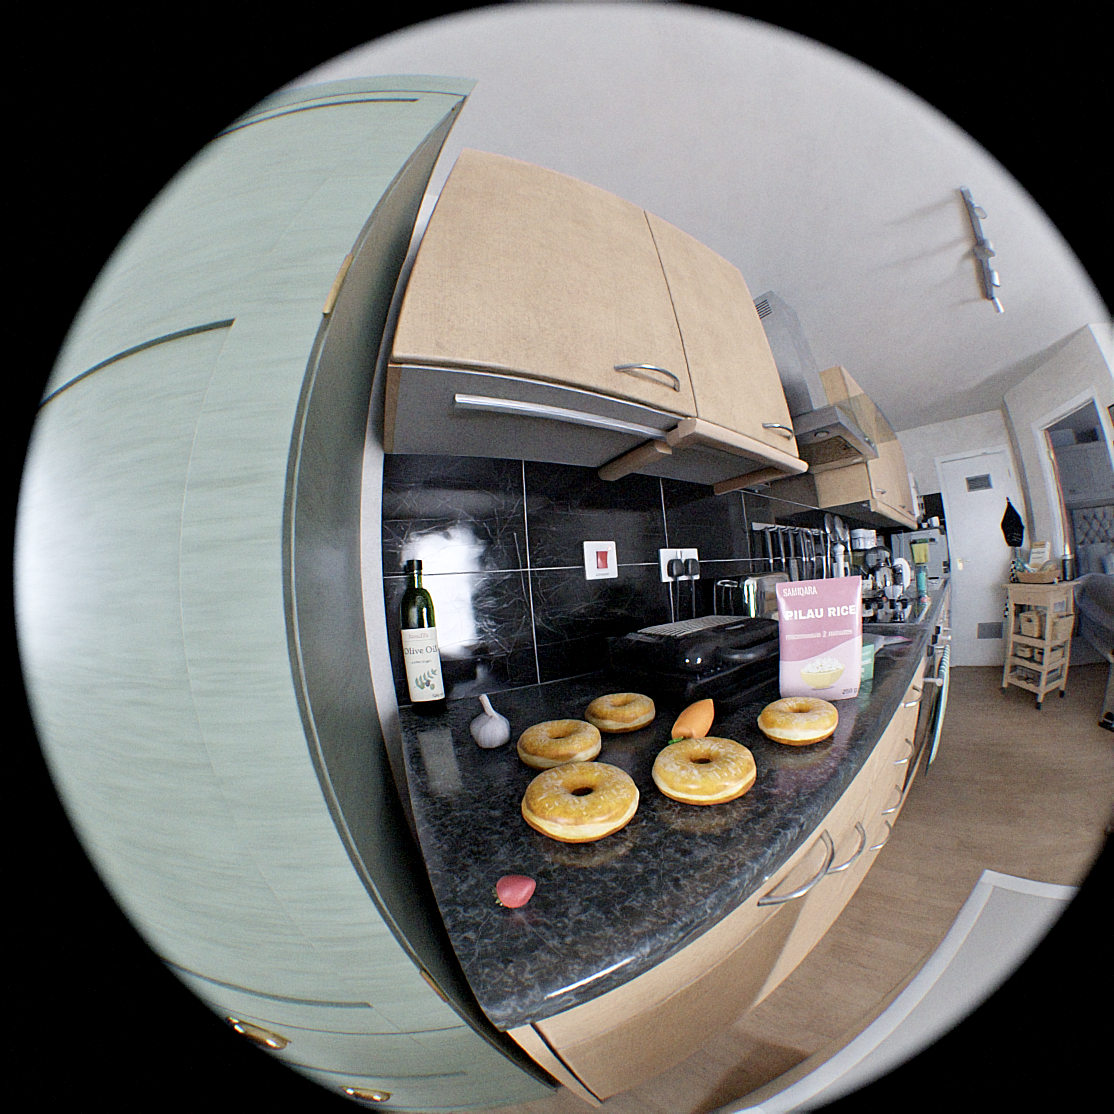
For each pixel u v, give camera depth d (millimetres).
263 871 93
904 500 1889
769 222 762
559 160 558
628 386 509
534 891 176
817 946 479
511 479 732
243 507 120
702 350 629
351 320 218
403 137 131
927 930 294
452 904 155
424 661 546
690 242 696
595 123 410
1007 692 1291
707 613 1027
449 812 271
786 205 652
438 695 552
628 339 520
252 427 120
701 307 656
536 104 318
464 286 371
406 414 471
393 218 227
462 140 409
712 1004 197
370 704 453
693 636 543
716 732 419
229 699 109
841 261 854
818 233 743
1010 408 1239
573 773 298
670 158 544
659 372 507
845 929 494
